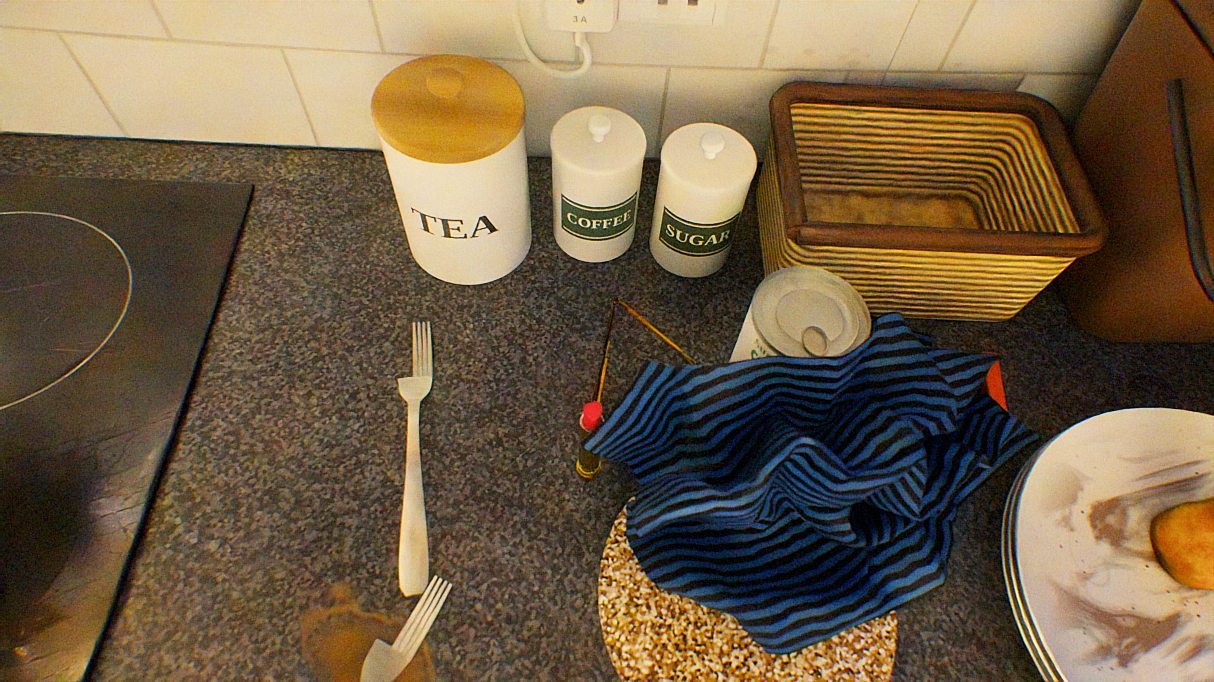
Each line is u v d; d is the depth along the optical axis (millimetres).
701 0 549
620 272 617
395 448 517
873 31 590
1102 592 480
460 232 542
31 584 450
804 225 508
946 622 482
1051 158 578
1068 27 599
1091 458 521
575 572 480
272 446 512
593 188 545
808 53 603
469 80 517
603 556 479
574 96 627
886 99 595
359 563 474
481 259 572
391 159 504
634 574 473
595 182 540
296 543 478
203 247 590
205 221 604
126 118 632
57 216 595
